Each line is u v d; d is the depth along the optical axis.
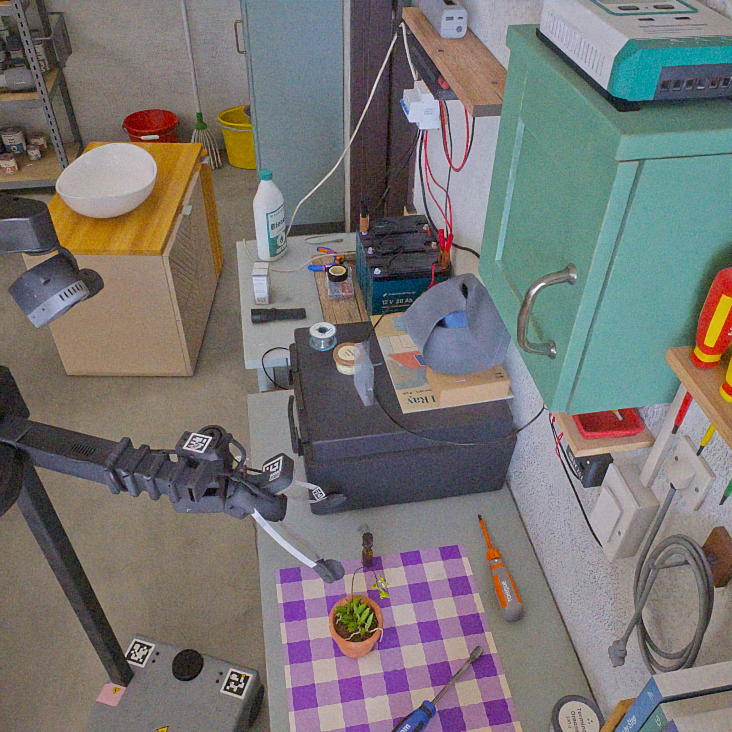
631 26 0.582
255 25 2.759
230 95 3.923
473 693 1.077
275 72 2.894
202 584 2.029
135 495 0.955
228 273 3.186
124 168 2.593
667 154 0.559
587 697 1.076
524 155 0.770
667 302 0.671
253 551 2.114
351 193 3.151
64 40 3.412
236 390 2.625
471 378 1.242
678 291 0.663
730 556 0.694
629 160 0.562
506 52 1.162
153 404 2.563
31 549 2.105
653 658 0.825
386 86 2.800
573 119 0.631
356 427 1.214
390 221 1.663
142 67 3.742
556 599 1.198
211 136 3.849
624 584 0.947
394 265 1.600
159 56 3.720
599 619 1.037
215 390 2.623
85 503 2.232
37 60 3.232
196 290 2.732
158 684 1.656
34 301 0.910
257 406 1.525
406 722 1.013
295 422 1.492
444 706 1.062
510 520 1.316
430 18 1.315
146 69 3.752
